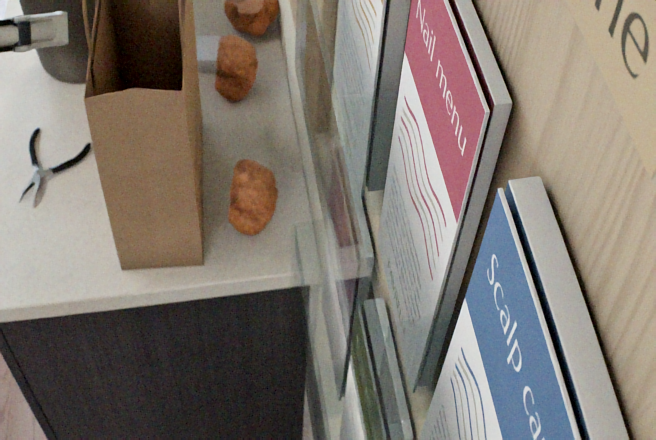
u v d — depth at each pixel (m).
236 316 1.102
